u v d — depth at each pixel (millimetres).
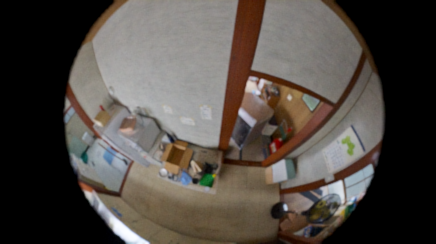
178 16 266
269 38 323
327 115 552
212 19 290
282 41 316
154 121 979
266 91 2777
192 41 379
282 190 1248
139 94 690
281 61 394
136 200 792
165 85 600
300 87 466
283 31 276
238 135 1857
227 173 1608
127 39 296
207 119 812
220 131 903
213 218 953
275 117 2376
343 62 222
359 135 261
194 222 845
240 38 347
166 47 397
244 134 1669
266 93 2690
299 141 905
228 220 942
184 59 457
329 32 157
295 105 1570
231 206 1145
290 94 1773
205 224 848
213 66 479
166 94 662
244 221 925
